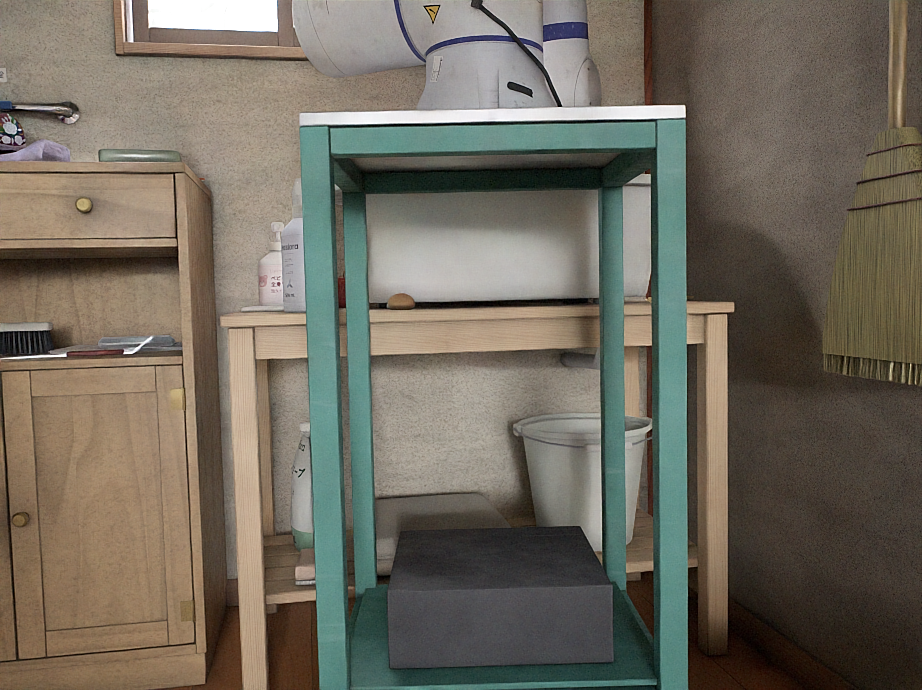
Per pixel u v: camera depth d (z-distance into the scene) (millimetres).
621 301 1312
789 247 1438
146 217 1419
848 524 1305
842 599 1326
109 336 1770
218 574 1695
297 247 1383
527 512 1986
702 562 1563
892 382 1195
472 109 939
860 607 1283
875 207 1114
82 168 1395
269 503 1801
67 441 1422
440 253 1479
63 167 1389
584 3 1447
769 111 1485
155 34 1821
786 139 1436
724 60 1636
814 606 1402
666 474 971
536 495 1689
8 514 1411
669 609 982
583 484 1613
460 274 1494
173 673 1480
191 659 1485
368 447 1321
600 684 1004
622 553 1339
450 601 1039
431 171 1296
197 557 1470
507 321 1454
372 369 1896
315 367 955
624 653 1077
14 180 1378
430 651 1043
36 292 1738
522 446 1973
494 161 1222
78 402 1422
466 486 1954
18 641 1424
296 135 1832
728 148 1633
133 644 1460
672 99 1872
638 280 1586
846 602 1316
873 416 1238
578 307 1459
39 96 1732
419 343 1428
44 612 1431
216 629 1664
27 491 1412
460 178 1296
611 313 1313
